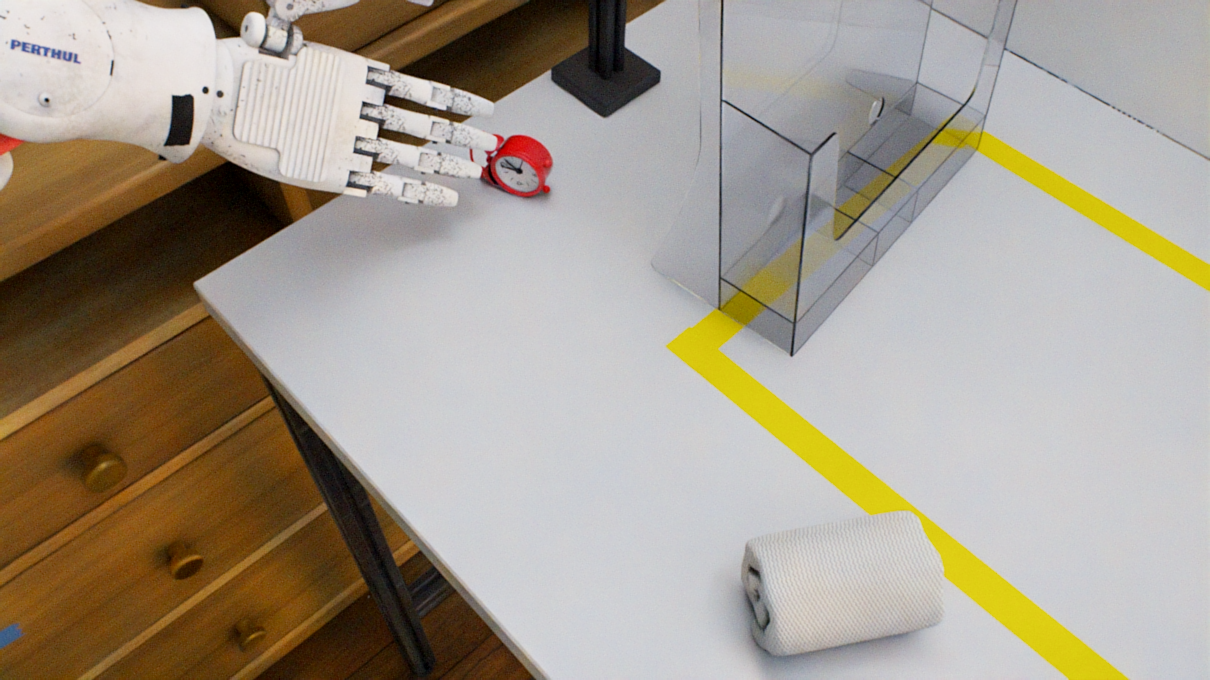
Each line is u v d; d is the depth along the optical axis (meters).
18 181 0.603
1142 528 0.516
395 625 1.089
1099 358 0.579
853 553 0.449
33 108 0.403
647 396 0.562
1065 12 0.695
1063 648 0.478
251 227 0.786
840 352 0.581
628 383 0.567
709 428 0.550
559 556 0.505
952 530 0.514
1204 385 0.569
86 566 0.846
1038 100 0.713
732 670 0.471
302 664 1.283
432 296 0.604
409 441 0.544
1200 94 0.657
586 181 0.662
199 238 0.779
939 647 0.478
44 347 0.716
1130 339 0.588
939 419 0.554
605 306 0.600
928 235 0.635
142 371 0.745
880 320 0.595
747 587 0.475
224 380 0.817
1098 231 0.638
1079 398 0.563
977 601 0.492
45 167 0.610
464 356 0.578
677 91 0.716
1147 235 0.636
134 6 0.432
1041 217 0.645
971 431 0.550
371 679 1.272
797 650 0.446
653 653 0.476
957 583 0.497
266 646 1.177
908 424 0.552
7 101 0.396
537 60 0.909
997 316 0.597
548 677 0.469
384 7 0.669
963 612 0.489
